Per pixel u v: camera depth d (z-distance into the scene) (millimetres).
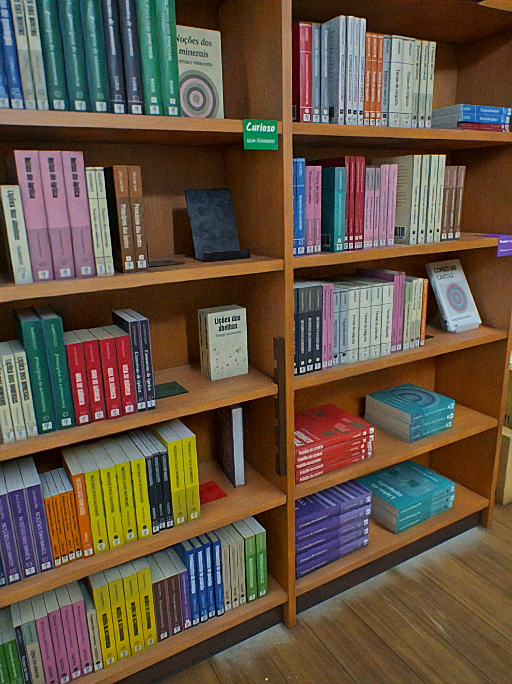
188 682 1346
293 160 1200
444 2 1303
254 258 1245
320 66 1185
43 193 961
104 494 1151
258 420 1459
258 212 1278
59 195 969
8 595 1066
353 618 1532
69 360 1048
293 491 1390
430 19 1430
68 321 1278
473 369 1854
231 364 1352
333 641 1456
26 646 1144
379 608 1566
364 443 1533
